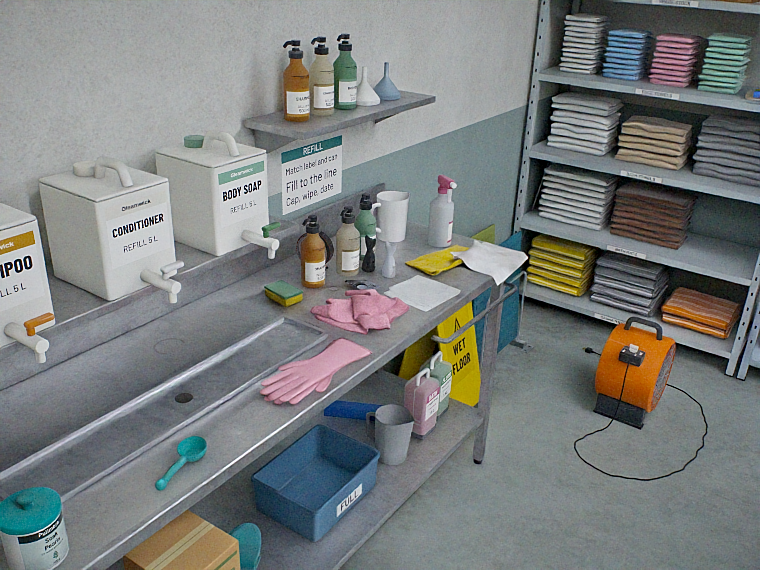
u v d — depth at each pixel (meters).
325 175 2.412
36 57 1.501
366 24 2.377
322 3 2.174
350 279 2.220
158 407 1.587
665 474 2.799
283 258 2.329
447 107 2.965
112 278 1.481
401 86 2.646
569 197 3.759
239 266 2.167
